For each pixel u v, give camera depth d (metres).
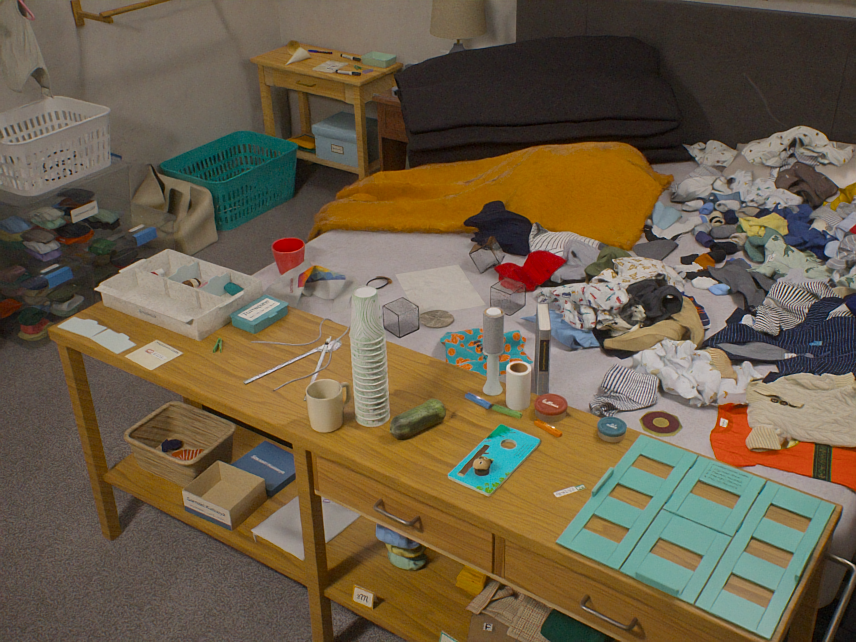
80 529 3.093
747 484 2.084
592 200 3.442
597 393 2.649
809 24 3.755
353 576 2.565
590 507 2.027
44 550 3.022
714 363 2.676
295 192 5.261
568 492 2.075
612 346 2.791
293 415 2.322
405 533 2.228
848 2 3.753
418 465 2.158
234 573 2.915
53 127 4.384
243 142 5.308
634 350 2.781
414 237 3.473
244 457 2.947
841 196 3.451
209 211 4.673
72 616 2.801
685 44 4.041
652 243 3.369
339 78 4.790
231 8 5.047
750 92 3.978
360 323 2.147
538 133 3.803
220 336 2.629
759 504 2.032
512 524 1.996
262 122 5.444
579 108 3.811
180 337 2.629
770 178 3.620
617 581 1.879
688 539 1.948
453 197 3.524
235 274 2.803
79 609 2.821
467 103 3.787
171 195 4.863
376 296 2.139
